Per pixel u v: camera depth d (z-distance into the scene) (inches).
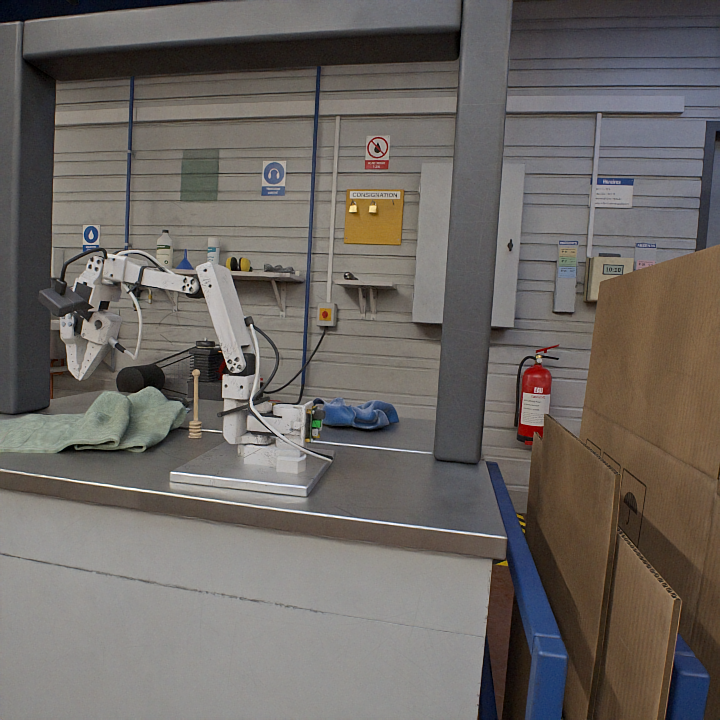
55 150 118.89
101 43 30.57
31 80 32.85
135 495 21.30
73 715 23.76
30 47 31.54
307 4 28.03
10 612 24.02
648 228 95.95
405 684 20.45
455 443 28.19
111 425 28.08
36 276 34.76
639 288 30.59
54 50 31.23
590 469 20.91
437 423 28.41
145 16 29.91
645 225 96.01
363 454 29.22
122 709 23.18
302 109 105.80
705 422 21.30
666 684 13.84
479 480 25.33
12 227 32.72
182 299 115.21
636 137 95.19
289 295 110.36
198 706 22.37
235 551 21.46
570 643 21.44
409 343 106.17
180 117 111.06
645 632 15.18
